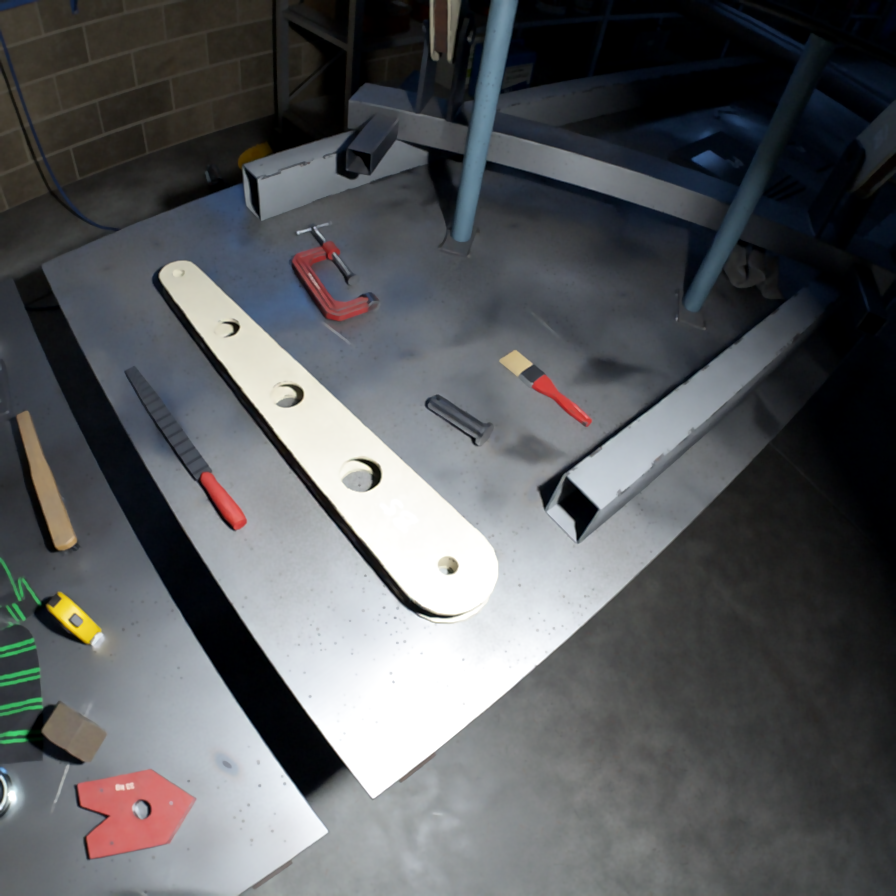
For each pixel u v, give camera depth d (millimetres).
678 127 2020
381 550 918
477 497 1044
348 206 1468
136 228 1344
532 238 1480
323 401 1061
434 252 1400
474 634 907
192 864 671
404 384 1164
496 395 1177
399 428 1105
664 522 1060
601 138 1860
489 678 871
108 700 775
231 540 943
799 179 1958
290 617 887
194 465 995
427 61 1296
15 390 1046
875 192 1204
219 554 927
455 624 913
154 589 879
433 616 908
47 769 703
